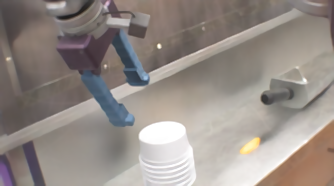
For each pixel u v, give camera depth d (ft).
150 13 2.724
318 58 4.396
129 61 2.229
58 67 2.343
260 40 3.711
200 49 3.099
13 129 2.219
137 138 2.933
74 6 1.709
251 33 3.468
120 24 1.831
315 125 3.123
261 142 3.015
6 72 2.139
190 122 3.273
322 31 4.462
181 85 3.136
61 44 1.820
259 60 3.751
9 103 2.179
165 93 3.040
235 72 3.545
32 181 2.427
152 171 2.579
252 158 2.842
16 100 2.204
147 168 2.605
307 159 3.145
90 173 2.709
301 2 1.364
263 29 3.573
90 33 1.806
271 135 3.085
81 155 2.638
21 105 2.227
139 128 2.929
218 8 3.156
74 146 2.592
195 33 3.034
